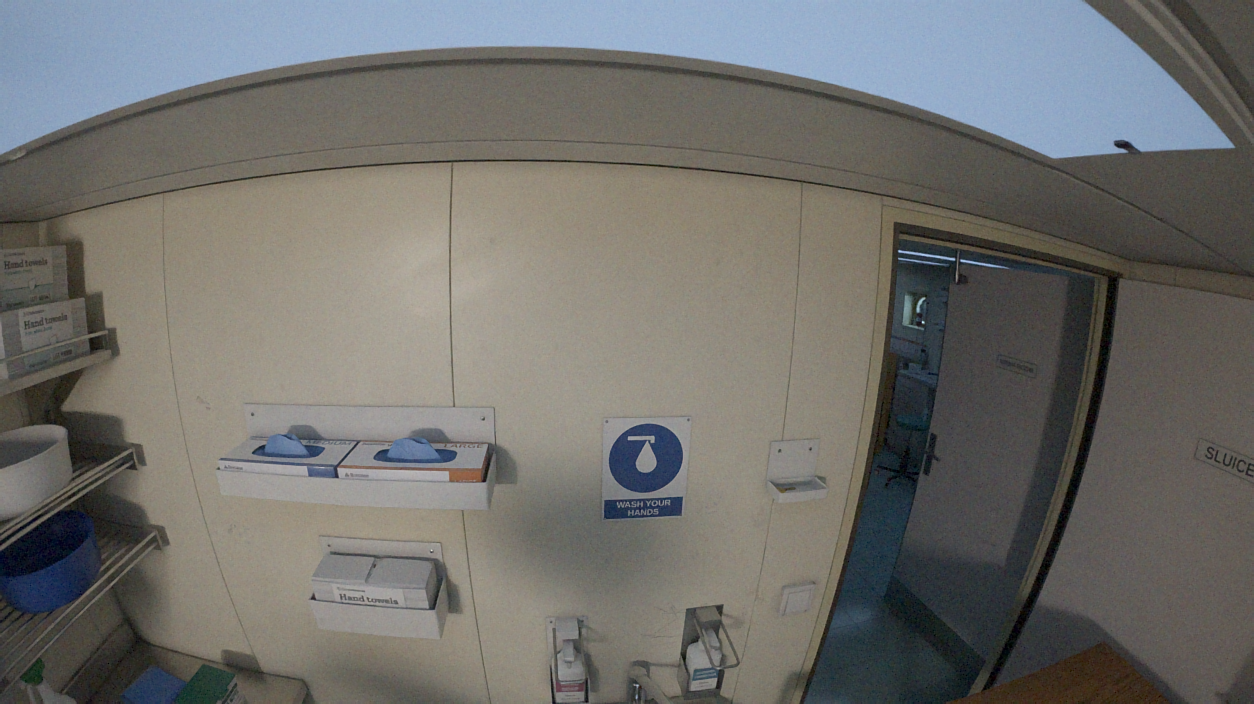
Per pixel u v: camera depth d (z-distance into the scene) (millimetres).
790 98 400
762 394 918
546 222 798
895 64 278
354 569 814
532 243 803
